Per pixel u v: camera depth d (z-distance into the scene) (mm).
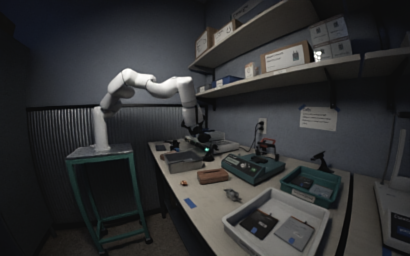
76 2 675
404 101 191
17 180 413
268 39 693
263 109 850
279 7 411
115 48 970
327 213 189
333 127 468
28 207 444
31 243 346
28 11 435
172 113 1310
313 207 224
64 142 794
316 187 329
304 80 510
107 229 915
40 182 656
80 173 875
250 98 947
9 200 309
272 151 799
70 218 787
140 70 1122
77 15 715
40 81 644
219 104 1302
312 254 117
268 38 682
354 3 238
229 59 1069
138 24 1041
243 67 978
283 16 462
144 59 1128
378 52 163
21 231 313
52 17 588
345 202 230
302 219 223
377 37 234
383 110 267
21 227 326
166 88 513
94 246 689
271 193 333
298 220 219
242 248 185
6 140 369
